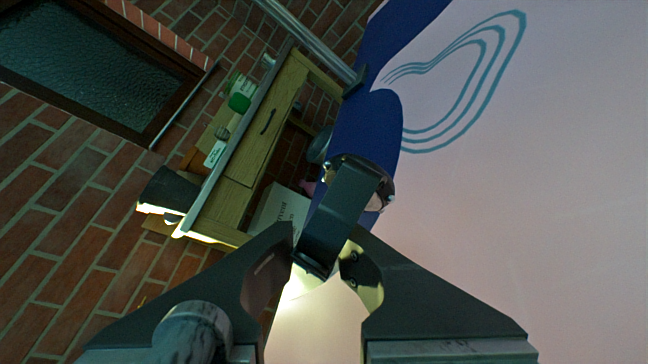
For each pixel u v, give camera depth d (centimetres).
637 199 10.3
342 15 119.4
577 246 11.0
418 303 6.7
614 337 9.1
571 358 9.6
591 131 12.7
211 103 114.9
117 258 80.9
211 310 5.1
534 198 13.3
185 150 102.5
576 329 9.9
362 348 5.9
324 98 164.3
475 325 5.9
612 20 14.5
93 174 83.0
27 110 77.3
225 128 89.9
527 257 12.3
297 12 123.9
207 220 61.8
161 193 60.7
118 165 87.7
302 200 106.3
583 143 12.7
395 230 20.4
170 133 100.7
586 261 10.6
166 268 88.3
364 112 37.2
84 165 82.1
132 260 83.2
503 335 5.6
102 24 107.5
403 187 22.2
